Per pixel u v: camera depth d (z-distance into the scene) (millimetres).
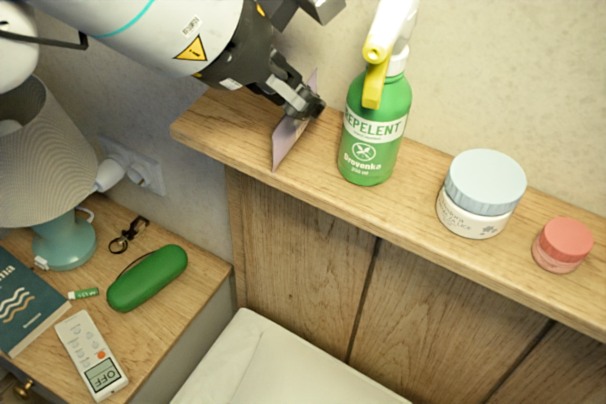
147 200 1057
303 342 944
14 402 1408
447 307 684
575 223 491
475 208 485
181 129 604
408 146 588
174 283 1019
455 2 473
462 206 493
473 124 548
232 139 596
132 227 1081
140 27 350
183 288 1013
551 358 645
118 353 942
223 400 887
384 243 662
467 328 692
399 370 866
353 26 544
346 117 509
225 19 383
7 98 882
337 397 762
